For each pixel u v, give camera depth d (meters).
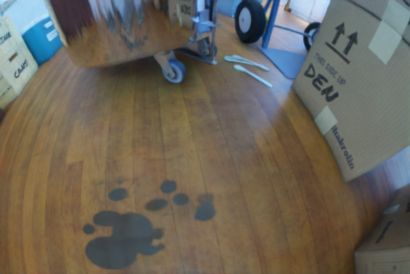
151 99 0.320
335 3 0.090
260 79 0.351
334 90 0.209
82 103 0.331
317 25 0.364
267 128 0.283
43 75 0.484
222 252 0.190
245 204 0.220
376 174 0.224
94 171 0.246
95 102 0.328
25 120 0.332
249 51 0.437
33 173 0.242
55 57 0.589
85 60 0.224
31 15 0.350
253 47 0.457
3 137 0.309
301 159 0.252
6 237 0.154
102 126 0.291
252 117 0.295
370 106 0.130
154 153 0.260
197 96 0.321
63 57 0.548
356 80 0.144
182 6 0.179
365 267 0.105
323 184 0.227
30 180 0.233
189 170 0.246
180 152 0.261
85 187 0.232
